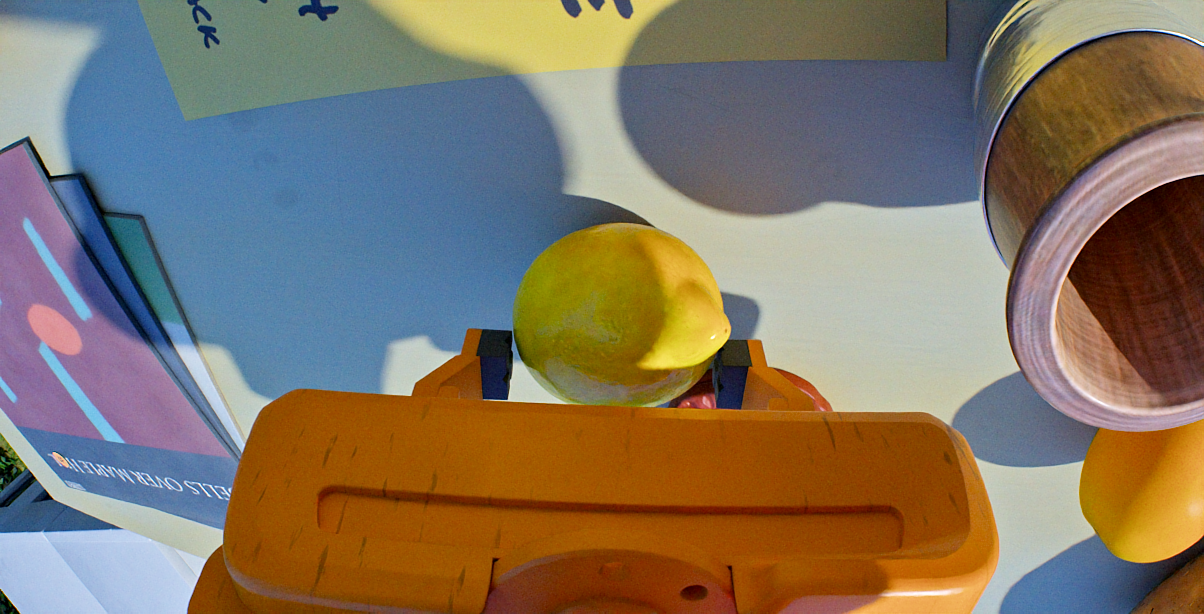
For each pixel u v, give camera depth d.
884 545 0.181
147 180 0.326
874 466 0.200
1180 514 0.211
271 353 0.386
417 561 0.172
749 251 0.270
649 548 0.162
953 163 0.227
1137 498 0.222
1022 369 0.149
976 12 0.193
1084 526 0.319
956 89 0.211
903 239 0.250
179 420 0.444
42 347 0.448
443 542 0.181
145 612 0.826
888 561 0.162
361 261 0.323
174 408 0.436
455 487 0.192
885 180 0.238
